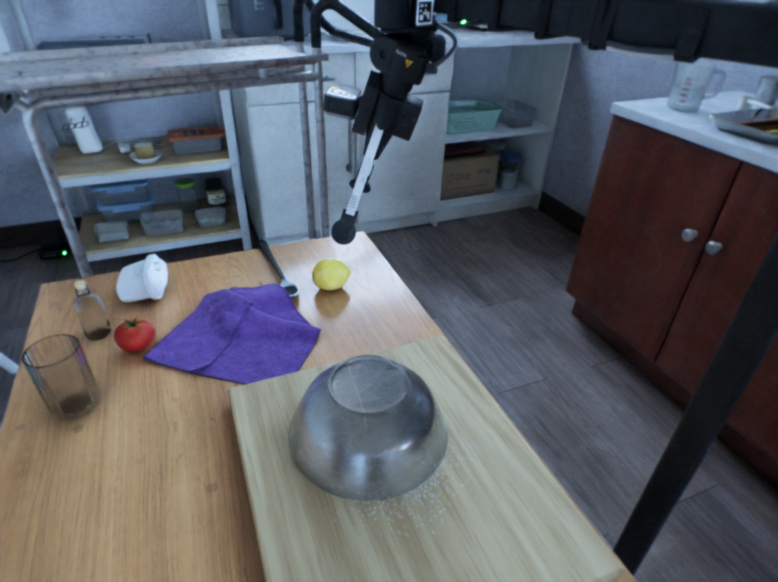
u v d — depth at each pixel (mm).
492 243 2416
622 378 1666
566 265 2262
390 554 513
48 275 2095
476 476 592
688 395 1532
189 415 694
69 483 603
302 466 588
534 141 2646
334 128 2060
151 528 559
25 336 1770
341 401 576
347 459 554
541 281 2147
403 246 2371
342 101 696
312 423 580
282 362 784
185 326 847
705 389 554
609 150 1544
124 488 599
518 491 577
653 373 1642
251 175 2180
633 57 2018
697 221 1318
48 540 545
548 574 500
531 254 2337
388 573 498
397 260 2263
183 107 2238
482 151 2568
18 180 2149
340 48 1880
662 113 1392
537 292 2076
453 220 2612
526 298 2038
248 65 1228
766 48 436
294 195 2151
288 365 778
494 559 511
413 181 2337
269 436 633
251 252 1066
